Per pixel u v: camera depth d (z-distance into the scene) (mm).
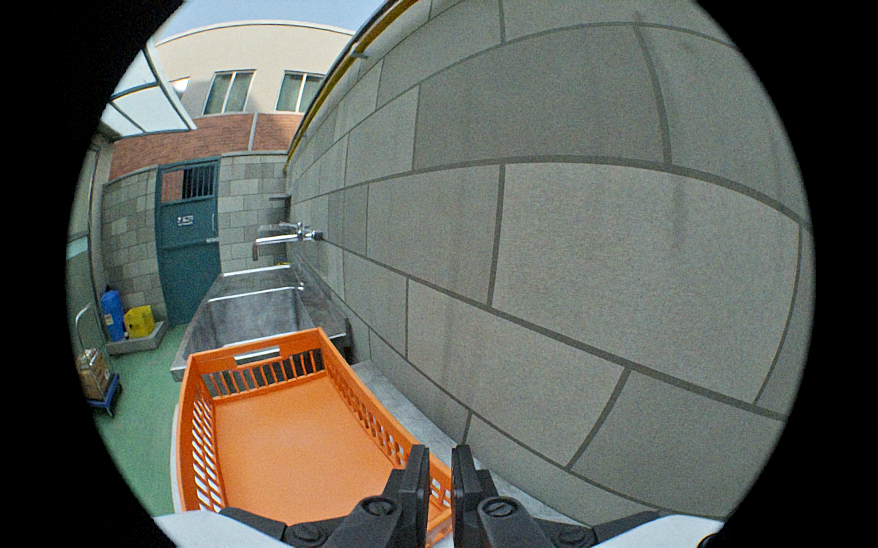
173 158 1974
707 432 87
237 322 967
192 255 1786
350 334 813
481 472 67
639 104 129
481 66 257
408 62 380
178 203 1479
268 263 2549
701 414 102
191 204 1631
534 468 277
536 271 262
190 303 1838
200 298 1948
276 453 279
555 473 247
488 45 236
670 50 64
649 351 165
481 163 297
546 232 245
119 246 756
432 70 332
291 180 1927
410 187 424
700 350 118
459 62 284
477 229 320
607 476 182
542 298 260
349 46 633
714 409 89
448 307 386
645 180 151
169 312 1570
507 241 287
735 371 76
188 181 2434
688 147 104
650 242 159
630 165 159
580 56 153
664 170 133
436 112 344
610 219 188
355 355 811
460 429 405
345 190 690
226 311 914
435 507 246
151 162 1525
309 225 1197
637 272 173
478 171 303
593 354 215
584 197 205
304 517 178
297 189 1564
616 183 175
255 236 2349
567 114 194
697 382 115
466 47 266
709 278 112
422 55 344
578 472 218
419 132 384
